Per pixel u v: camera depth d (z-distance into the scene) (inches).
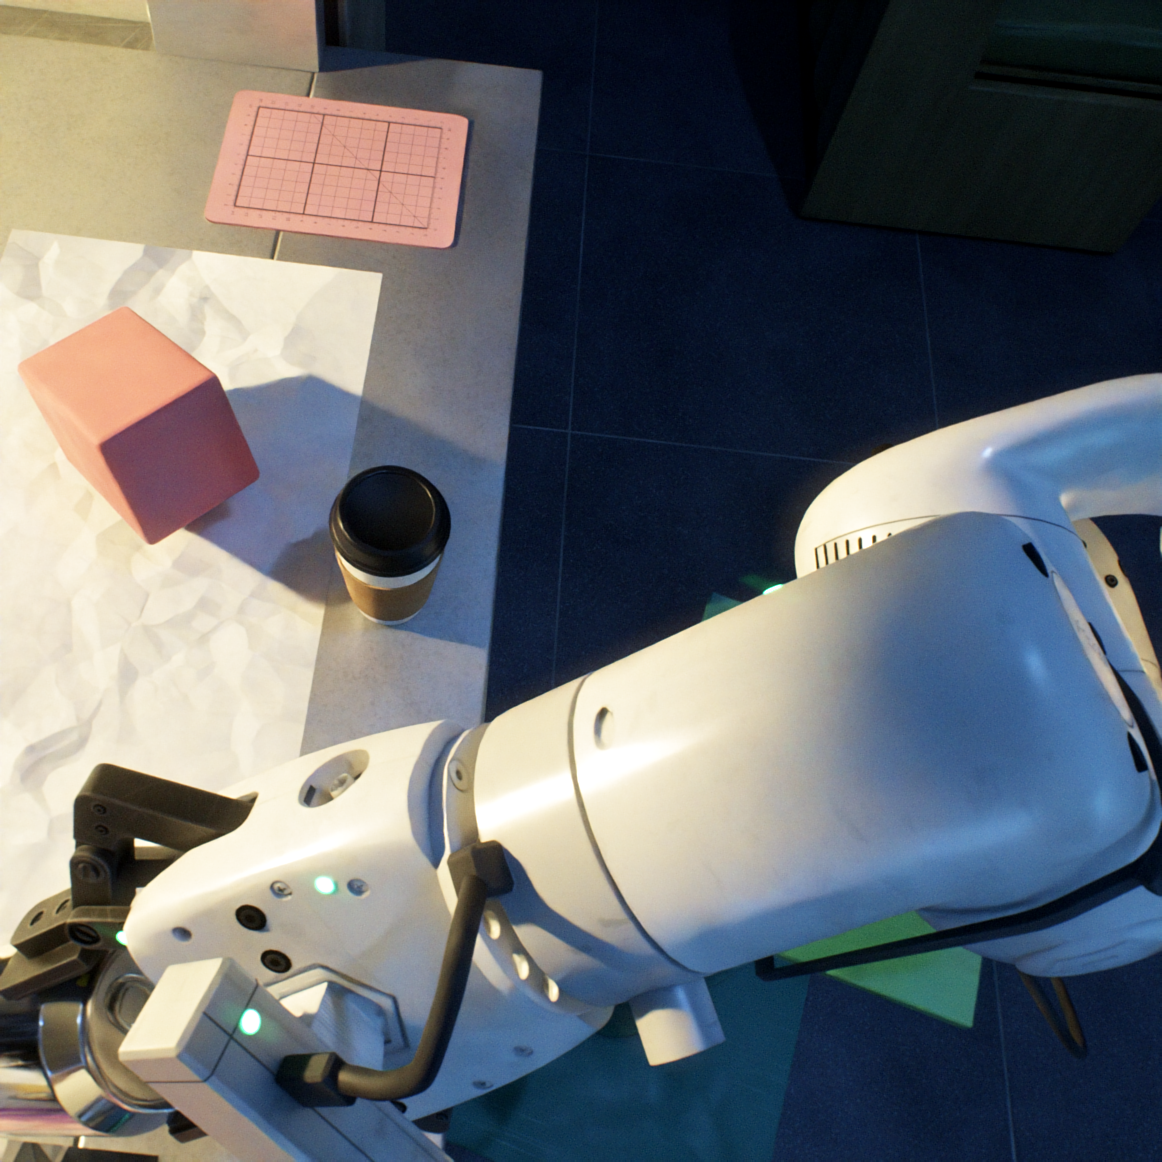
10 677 28.09
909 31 72.08
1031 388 80.93
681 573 72.65
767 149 89.67
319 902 11.73
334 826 11.64
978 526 9.82
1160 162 78.91
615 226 85.16
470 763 12.20
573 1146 57.37
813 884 9.84
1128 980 63.21
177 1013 10.94
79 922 13.42
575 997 11.20
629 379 79.07
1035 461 12.89
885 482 12.95
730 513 74.83
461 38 93.03
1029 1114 59.86
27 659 28.32
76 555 29.65
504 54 92.52
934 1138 59.06
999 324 83.33
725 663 10.35
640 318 81.48
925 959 29.31
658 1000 11.14
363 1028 12.36
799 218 86.67
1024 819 9.11
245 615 29.21
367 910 11.65
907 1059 60.67
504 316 33.97
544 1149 57.23
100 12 43.73
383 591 26.70
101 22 43.37
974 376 81.08
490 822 11.11
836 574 10.32
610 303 81.91
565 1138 57.51
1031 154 79.30
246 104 36.98
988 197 82.88
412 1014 12.28
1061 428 12.78
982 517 10.03
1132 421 12.81
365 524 25.87
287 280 34.04
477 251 35.01
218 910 12.08
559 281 82.50
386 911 11.61
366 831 11.45
